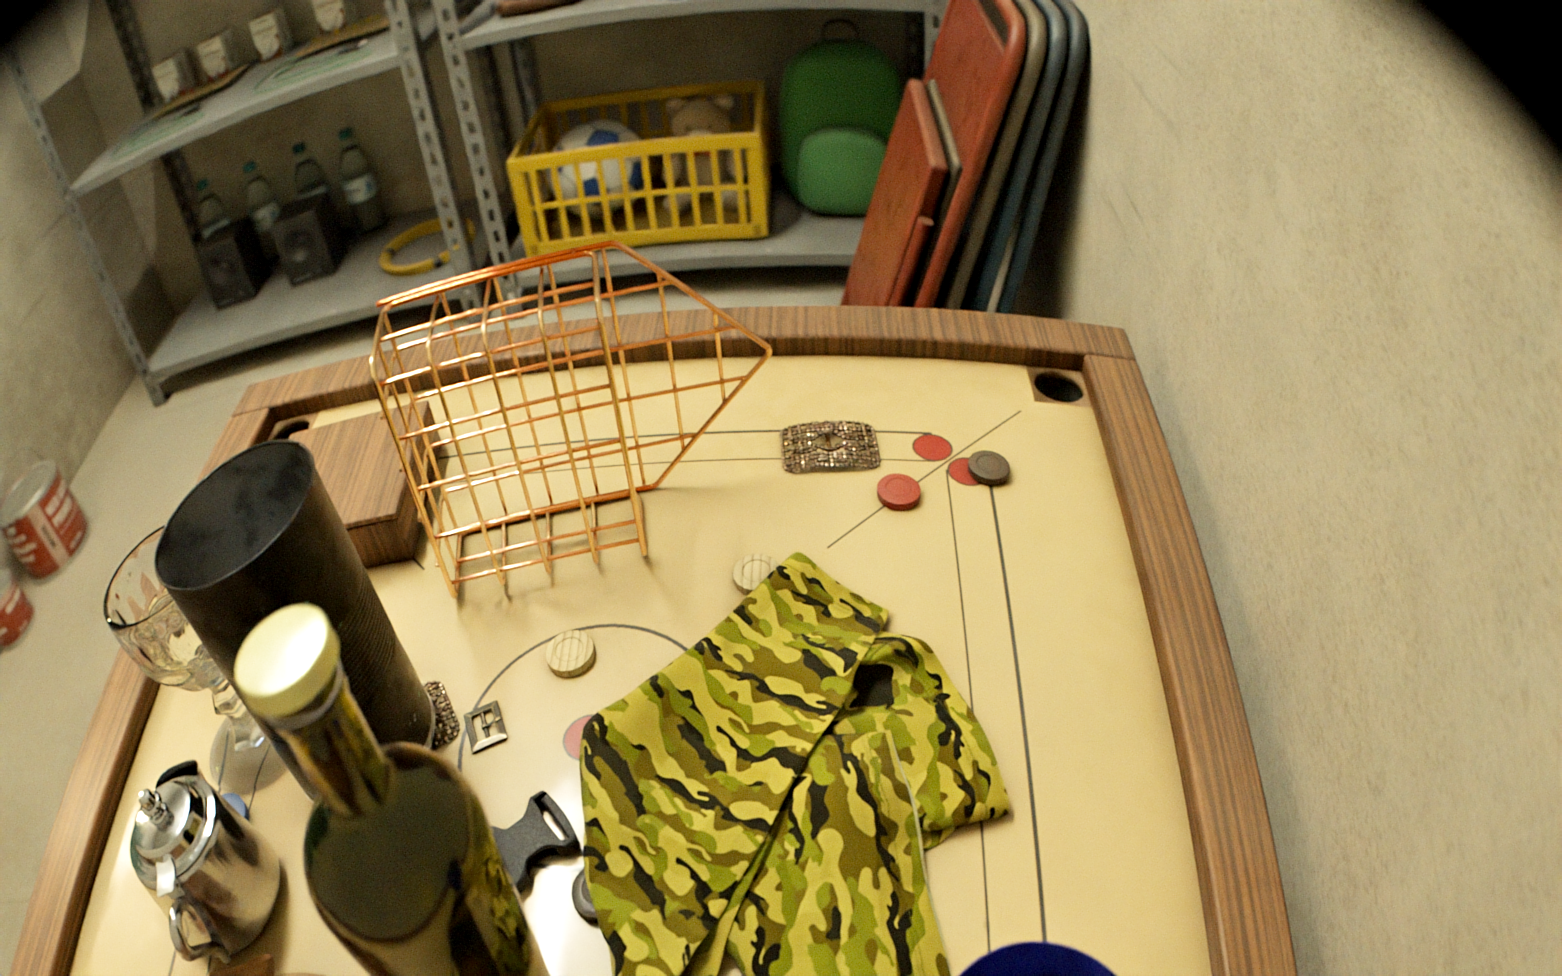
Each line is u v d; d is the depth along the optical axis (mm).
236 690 524
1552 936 304
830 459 711
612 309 584
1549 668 292
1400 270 342
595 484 712
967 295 1105
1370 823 473
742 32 1619
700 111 1614
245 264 1847
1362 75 306
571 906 590
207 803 536
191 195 1847
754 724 613
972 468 697
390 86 1690
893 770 584
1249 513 608
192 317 1954
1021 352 748
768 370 772
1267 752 618
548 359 533
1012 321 757
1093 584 656
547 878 598
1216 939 533
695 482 720
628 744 596
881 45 1622
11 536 1612
